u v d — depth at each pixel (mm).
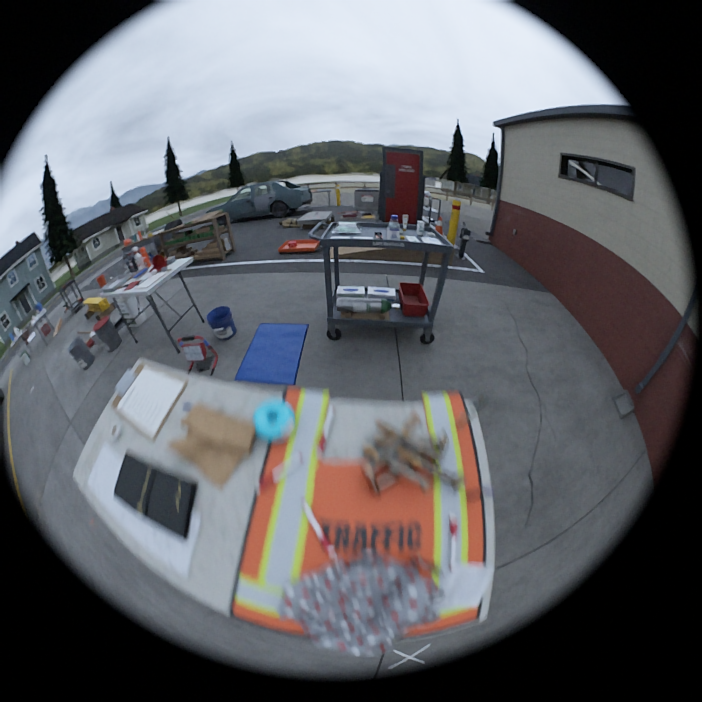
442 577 127
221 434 386
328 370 1476
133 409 417
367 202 6860
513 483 635
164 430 391
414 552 190
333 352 1615
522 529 375
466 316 1884
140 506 189
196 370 1476
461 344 1586
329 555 204
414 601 80
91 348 1641
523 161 2178
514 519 453
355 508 283
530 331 1615
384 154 4079
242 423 406
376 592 121
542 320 1736
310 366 1512
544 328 1623
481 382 1259
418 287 1774
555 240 1990
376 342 1679
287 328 1851
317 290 2385
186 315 2134
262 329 1854
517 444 821
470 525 205
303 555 203
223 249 3479
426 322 1472
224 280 2804
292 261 3153
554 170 1486
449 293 2243
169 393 486
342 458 374
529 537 306
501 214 3506
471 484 278
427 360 1487
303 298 2262
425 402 464
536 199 2214
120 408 408
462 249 3099
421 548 194
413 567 149
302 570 175
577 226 1412
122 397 443
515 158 2378
